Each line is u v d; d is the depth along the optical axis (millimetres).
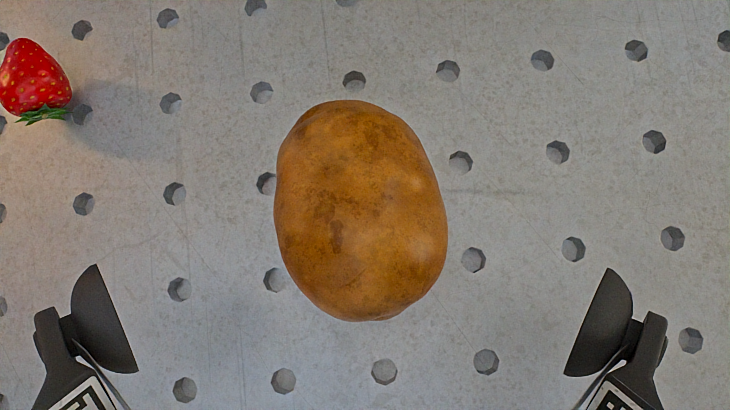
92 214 276
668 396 248
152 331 265
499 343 256
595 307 163
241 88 282
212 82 283
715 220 259
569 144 268
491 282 260
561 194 265
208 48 286
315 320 262
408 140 224
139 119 282
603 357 165
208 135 279
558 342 254
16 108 256
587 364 166
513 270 260
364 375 257
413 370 256
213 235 271
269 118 279
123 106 284
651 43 274
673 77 271
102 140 282
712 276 255
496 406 251
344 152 213
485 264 262
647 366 151
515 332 256
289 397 257
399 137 222
